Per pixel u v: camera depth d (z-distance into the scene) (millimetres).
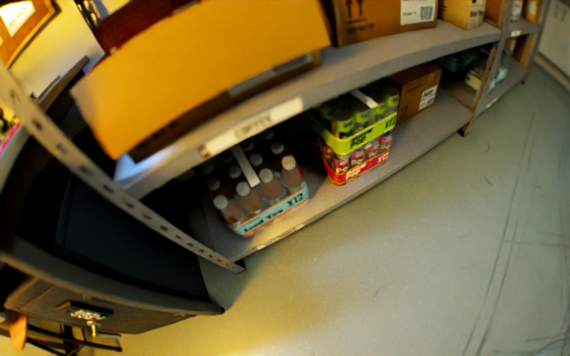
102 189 264
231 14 219
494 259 507
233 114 317
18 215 150
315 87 313
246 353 563
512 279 437
